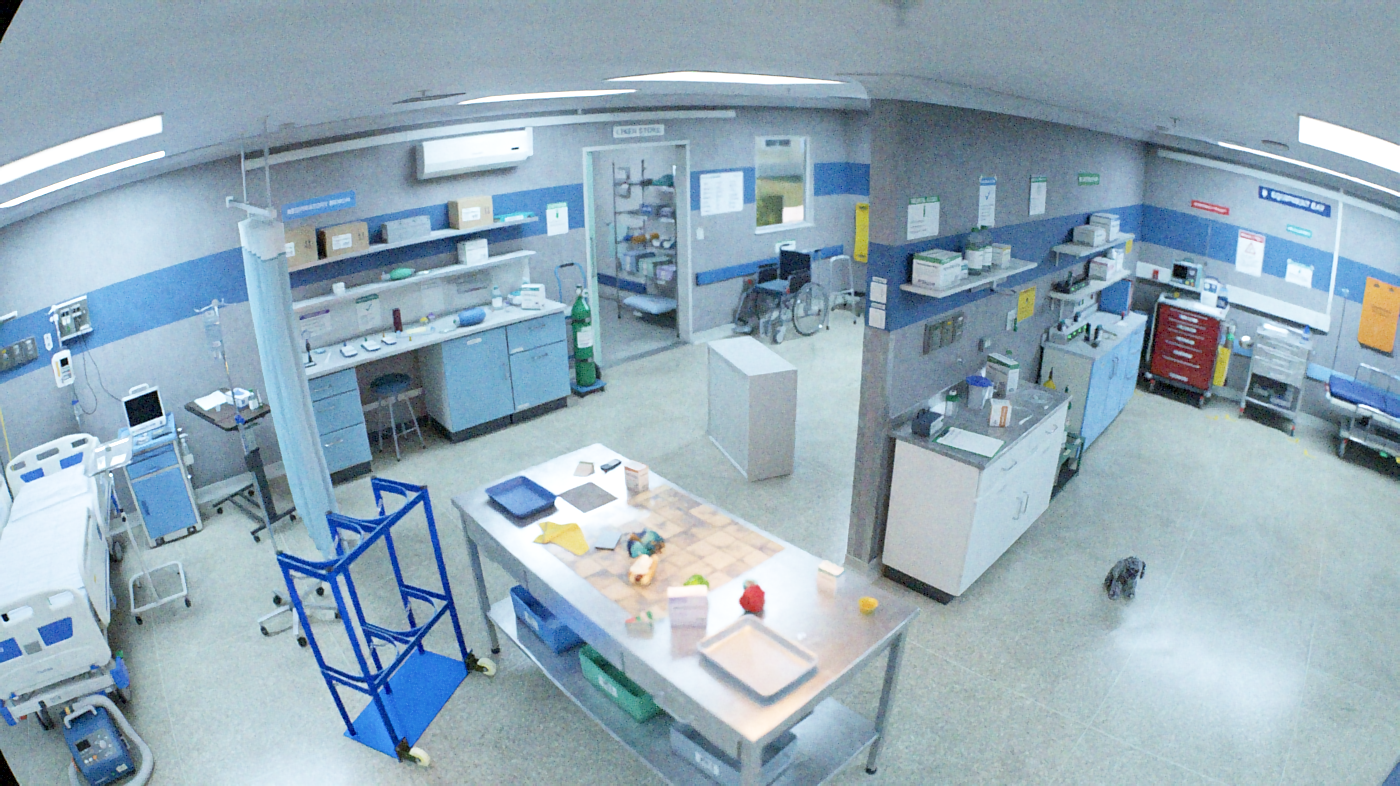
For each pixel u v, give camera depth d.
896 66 2.410
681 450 5.413
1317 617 2.970
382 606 3.585
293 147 4.383
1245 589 3.379
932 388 3.829
